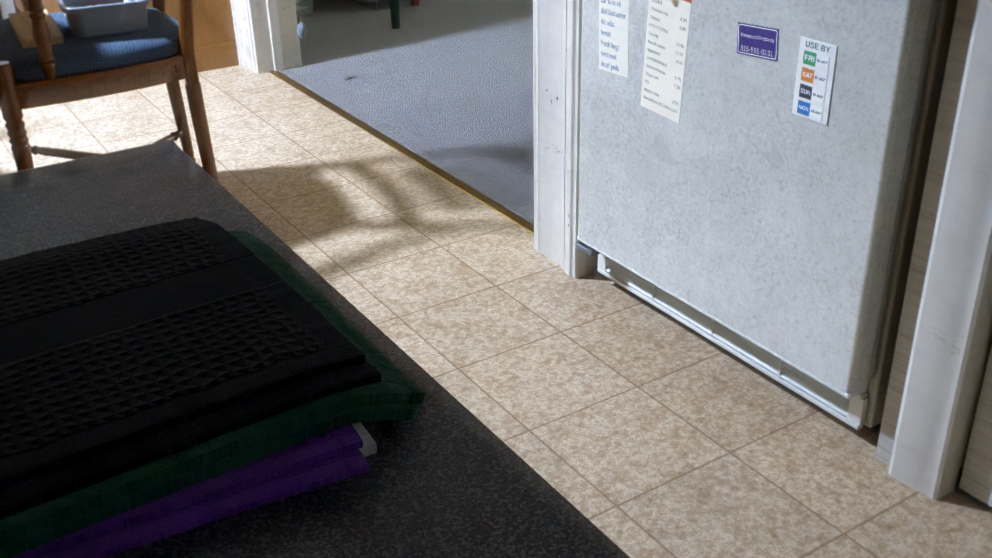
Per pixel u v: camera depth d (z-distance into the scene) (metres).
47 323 0.348
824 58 1.582
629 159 2.059
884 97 1.512
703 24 1.785
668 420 1.894
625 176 2.085
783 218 1.748
